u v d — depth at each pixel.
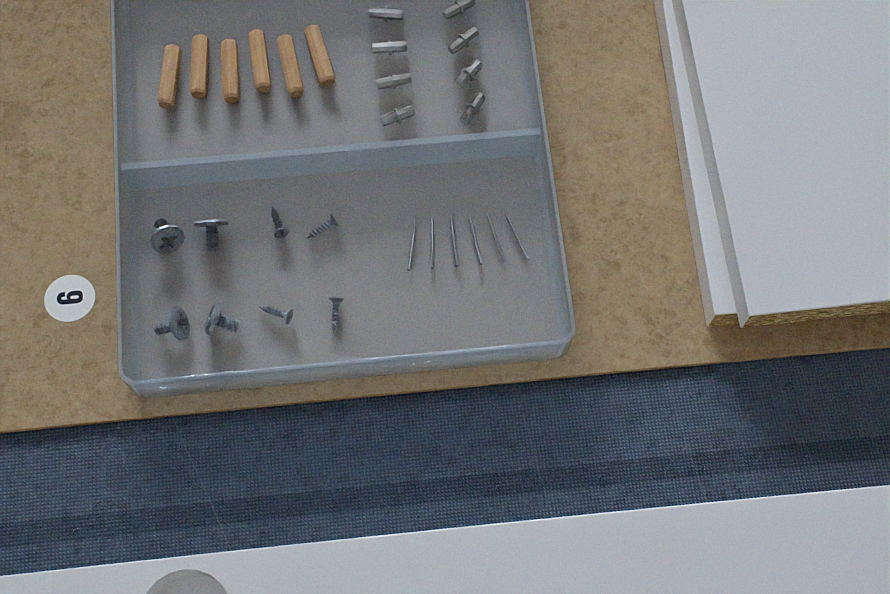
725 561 0.506
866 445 0.556
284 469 0.549
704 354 0.566
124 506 0.543
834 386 0.565
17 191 0.588
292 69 0.599
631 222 0.587
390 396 0.561
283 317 0.561
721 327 0.570
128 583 0.500
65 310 0.568
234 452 0.552
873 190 0.559
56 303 0.569
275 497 0.545
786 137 0.567
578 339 0.567
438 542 0.507
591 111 0.606
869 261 0.547
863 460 0.554
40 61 0.611
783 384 0.565
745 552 0.508
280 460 0.551
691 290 0.576
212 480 0.547
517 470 0.550
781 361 0.569
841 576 0.505
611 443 0.555
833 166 0.562
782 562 0.507
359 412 0.558
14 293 0.571
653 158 0.598
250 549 0.506
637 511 0.513
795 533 0.511
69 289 0.572
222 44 0.604
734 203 0.556
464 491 0.547
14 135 0.598
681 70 0.596
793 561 0.507
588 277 0.578
